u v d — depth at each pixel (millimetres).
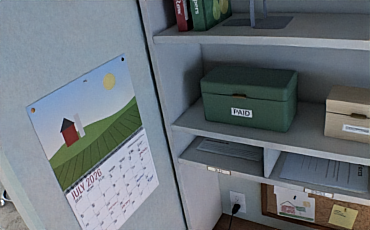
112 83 760
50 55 603
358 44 554
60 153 650
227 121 877
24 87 563
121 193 830
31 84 575
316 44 599
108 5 717
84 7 658
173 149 980
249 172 874
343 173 794
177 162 1001
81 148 699
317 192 769
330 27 646
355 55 783
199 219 1194
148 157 916
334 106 707
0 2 496
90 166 729
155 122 940
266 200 1202
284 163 877
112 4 728
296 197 1118
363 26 624
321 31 628
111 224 809
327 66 839
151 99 909
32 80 576
